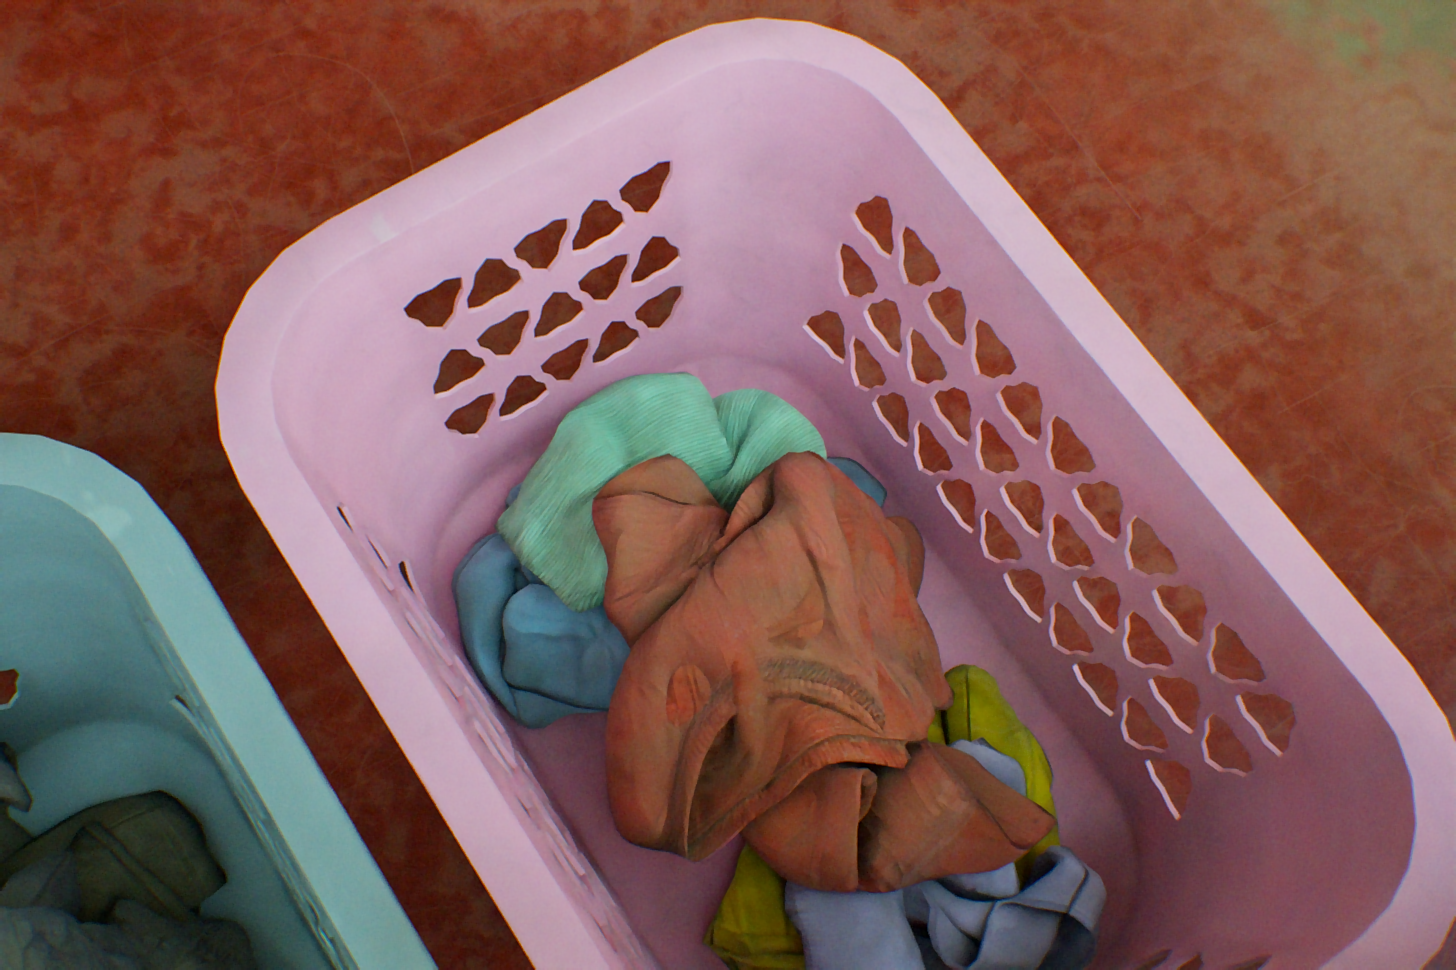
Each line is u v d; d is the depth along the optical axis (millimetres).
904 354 984
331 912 716
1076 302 840
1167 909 951
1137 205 1176
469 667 1008
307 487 785
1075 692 1003
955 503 1088
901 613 922
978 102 1202
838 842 843
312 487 793
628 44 1206
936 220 888
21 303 1109
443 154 1165
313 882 720
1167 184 1184
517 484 1074
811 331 1067
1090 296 841
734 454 1000
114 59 1180
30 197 1137
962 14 1229
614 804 896
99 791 992
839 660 867
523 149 857
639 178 1166
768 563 880
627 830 889
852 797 841
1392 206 1185
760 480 932
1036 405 1116
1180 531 835
